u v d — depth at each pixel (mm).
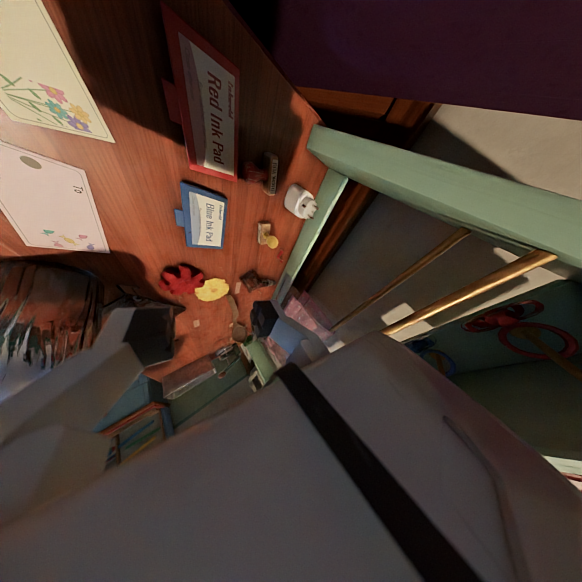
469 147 210
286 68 261
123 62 105
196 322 410
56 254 154
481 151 203
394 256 316
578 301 139
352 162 185
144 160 143
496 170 199
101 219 155
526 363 171
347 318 328
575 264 106
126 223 169
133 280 222
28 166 111
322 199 313
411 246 290
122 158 135
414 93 177
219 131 149
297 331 65
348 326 460
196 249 247
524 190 106
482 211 122
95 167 130
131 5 94
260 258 371
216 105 135
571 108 118
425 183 143
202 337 501
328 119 322
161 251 215
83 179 129
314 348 59
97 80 104
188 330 416
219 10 111
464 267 245
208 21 112
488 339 189
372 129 270
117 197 150
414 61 146
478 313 191
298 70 249
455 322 210
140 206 166
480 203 122
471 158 211
